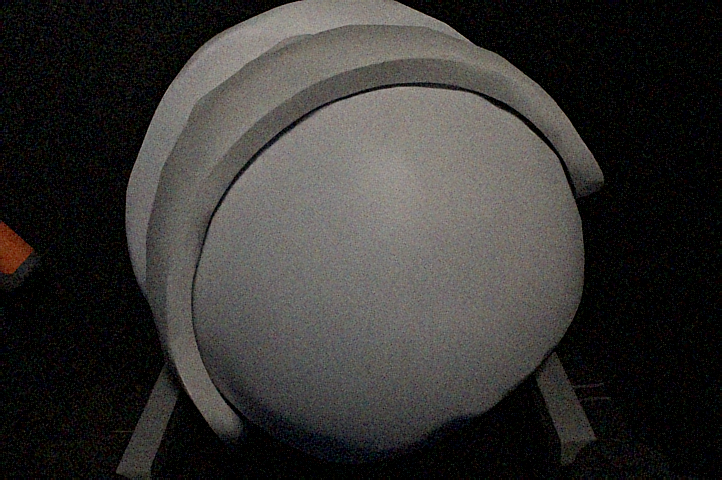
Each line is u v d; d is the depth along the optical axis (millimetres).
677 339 391
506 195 109
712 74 360
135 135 324
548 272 113
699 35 354
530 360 115
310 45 118
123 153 325
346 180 106
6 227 311
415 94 113
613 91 354
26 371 339
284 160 110
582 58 348
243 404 121
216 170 110
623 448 103
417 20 154
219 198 112
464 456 387
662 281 382
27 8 305
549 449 110
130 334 343
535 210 112
